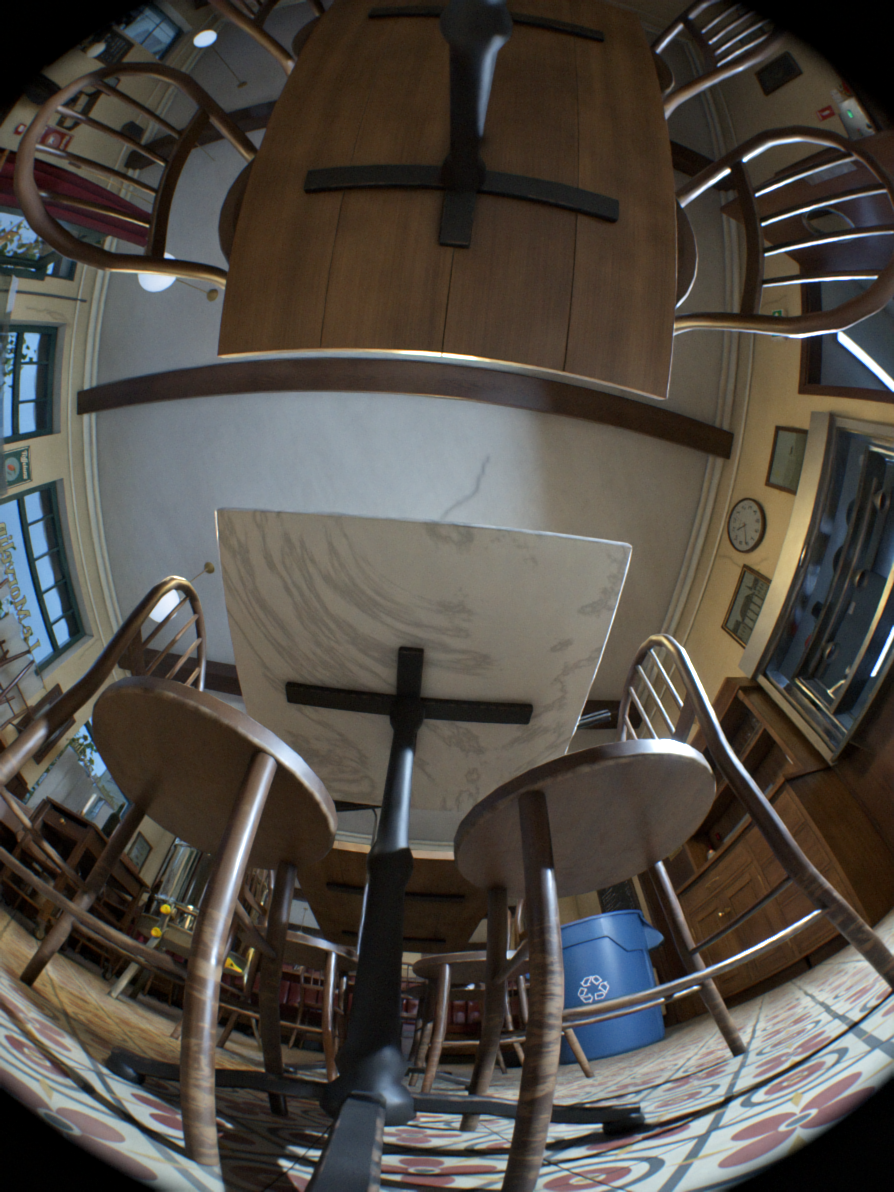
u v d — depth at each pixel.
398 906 0.357
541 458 2.688
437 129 0.310
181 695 0.371
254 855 0.499
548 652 0.683
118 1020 0.250
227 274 0.414
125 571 3.055
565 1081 0.411
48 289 1.314
